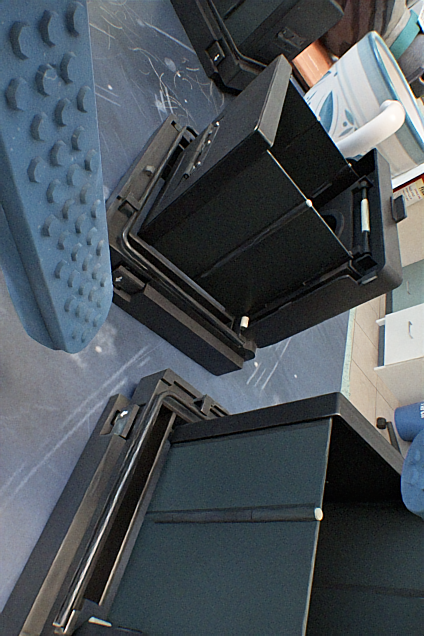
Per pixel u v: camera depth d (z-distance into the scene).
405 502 0.066
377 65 0.205
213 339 0.165
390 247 0.130
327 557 0.129
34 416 0.121
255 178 0.118
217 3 0.268
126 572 0.106
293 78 0.408
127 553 0.129
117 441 0.120
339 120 0.226
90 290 0.069
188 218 0.138
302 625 0.065
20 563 0.106
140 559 0.105
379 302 2.627
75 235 0.057
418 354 2.039
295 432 0.095
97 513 0.106
